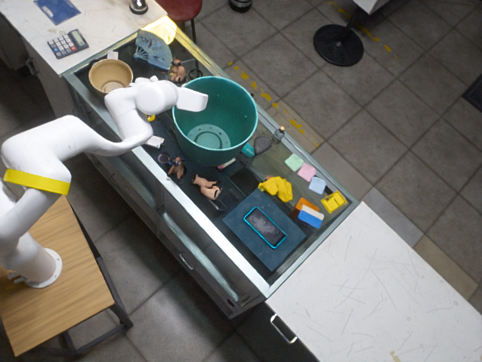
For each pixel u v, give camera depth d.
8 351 2.034
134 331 2.164
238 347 2.215
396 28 3.431
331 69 3.131
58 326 1.241
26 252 1.028
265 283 1.432
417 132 3.017
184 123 1.574
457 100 3.210
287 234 1.508
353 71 3.159
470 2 3.726
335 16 3.372
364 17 3.423
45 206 0.793
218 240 1.468
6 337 2.057
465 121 3.135
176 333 2.193
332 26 3.285
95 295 1.293
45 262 1.181
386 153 2.895
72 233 1.360
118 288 2.239
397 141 2.954
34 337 1.218
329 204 1.589
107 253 2.305
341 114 2.971
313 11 3.354
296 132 2.844
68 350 1.808
